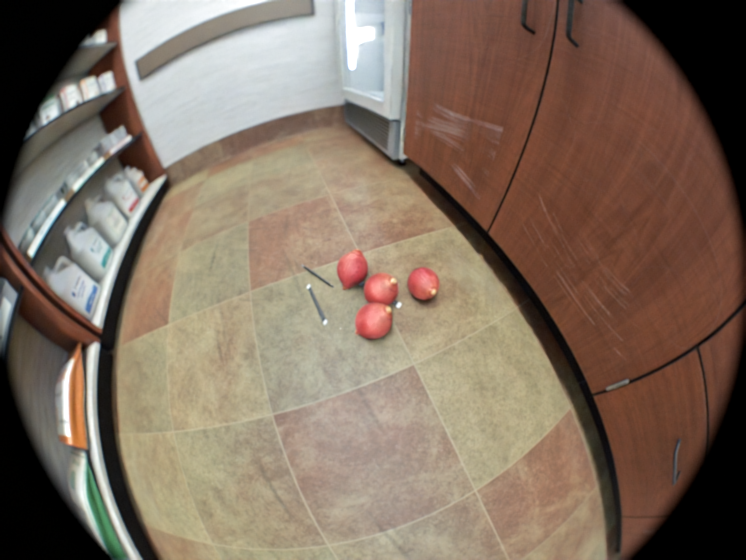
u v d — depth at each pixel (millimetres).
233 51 529
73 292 225
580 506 156
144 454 232
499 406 358
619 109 84
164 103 534
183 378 375
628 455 115
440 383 394
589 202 209
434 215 660
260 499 251
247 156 1005
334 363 420
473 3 141
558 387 359
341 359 425
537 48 133
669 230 82
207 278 537
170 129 679
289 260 564
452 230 624
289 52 677
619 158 127
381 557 188
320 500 266
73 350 197
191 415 330
